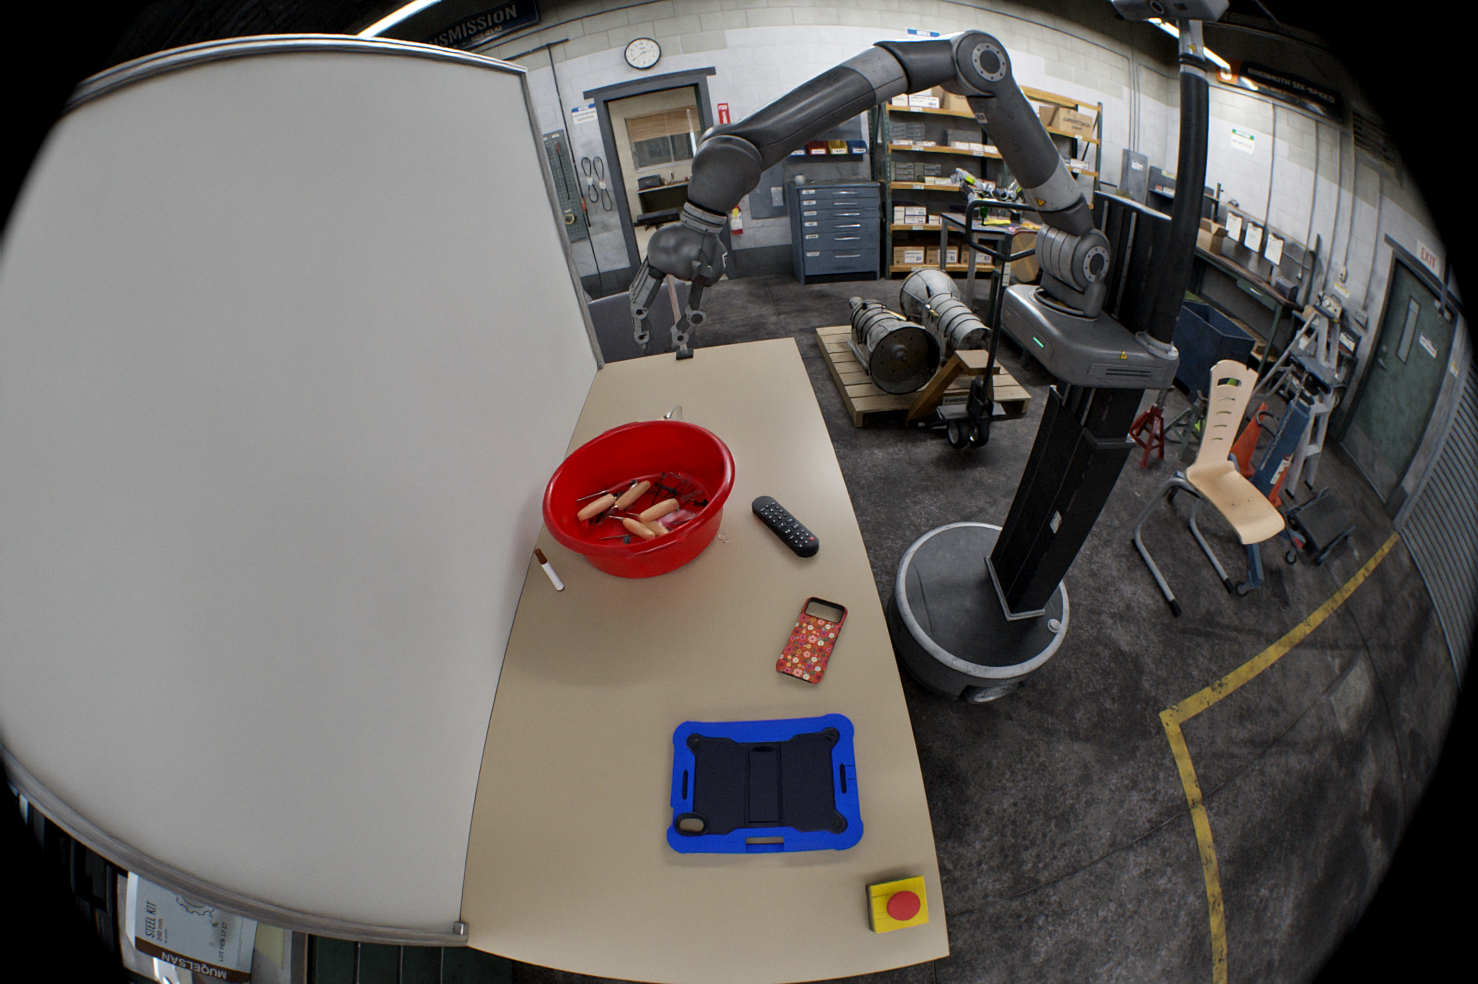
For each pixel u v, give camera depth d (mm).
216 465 273
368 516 508
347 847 321
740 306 3831
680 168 7001
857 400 2378
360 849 338
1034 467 1040
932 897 428
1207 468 1224
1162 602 1328
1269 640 995
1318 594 971
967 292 2946
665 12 2531
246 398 311
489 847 538
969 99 452
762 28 2669
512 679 766
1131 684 1153
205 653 231
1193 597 1290
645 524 973
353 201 437
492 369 877
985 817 1011
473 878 496
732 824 543
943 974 694
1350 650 665
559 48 2683
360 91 375
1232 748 808
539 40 2591
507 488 911
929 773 1154
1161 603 1326
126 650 139
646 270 601
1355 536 998
